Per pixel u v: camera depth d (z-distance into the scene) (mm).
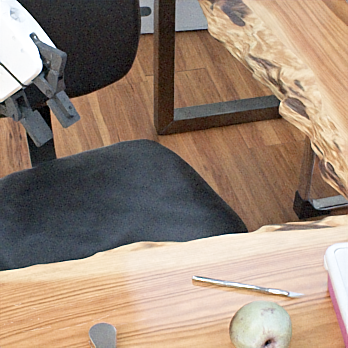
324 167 1561
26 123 1224
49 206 1902
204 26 3275
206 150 2792
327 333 1242
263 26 1826
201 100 2982
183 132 2856
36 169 1987
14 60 1184
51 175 1971
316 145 1610
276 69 1746
